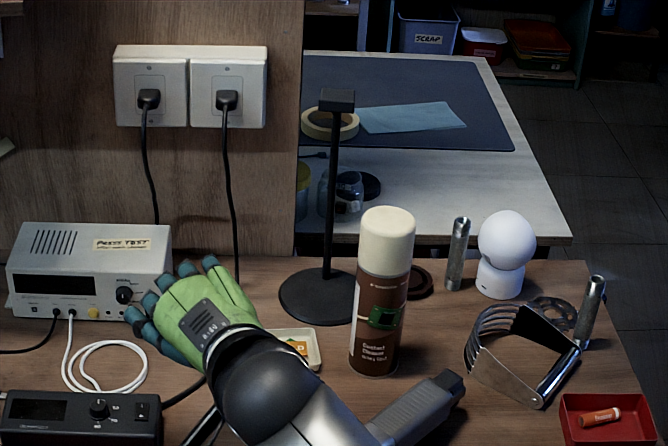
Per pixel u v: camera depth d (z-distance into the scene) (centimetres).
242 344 66.3
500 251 109.0
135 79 100.1
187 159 111.2
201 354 70.3
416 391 90.2
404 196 133.8
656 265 253.9
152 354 101.5
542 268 120.1
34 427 85.7
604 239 264.2
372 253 91.6
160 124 103.4
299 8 101.4
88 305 104.0
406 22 340.7
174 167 111.7
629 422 95.3
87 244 105.5
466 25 378.5
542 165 300.5
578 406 96.3
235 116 103.4
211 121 103.6
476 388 99.7
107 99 106.2
